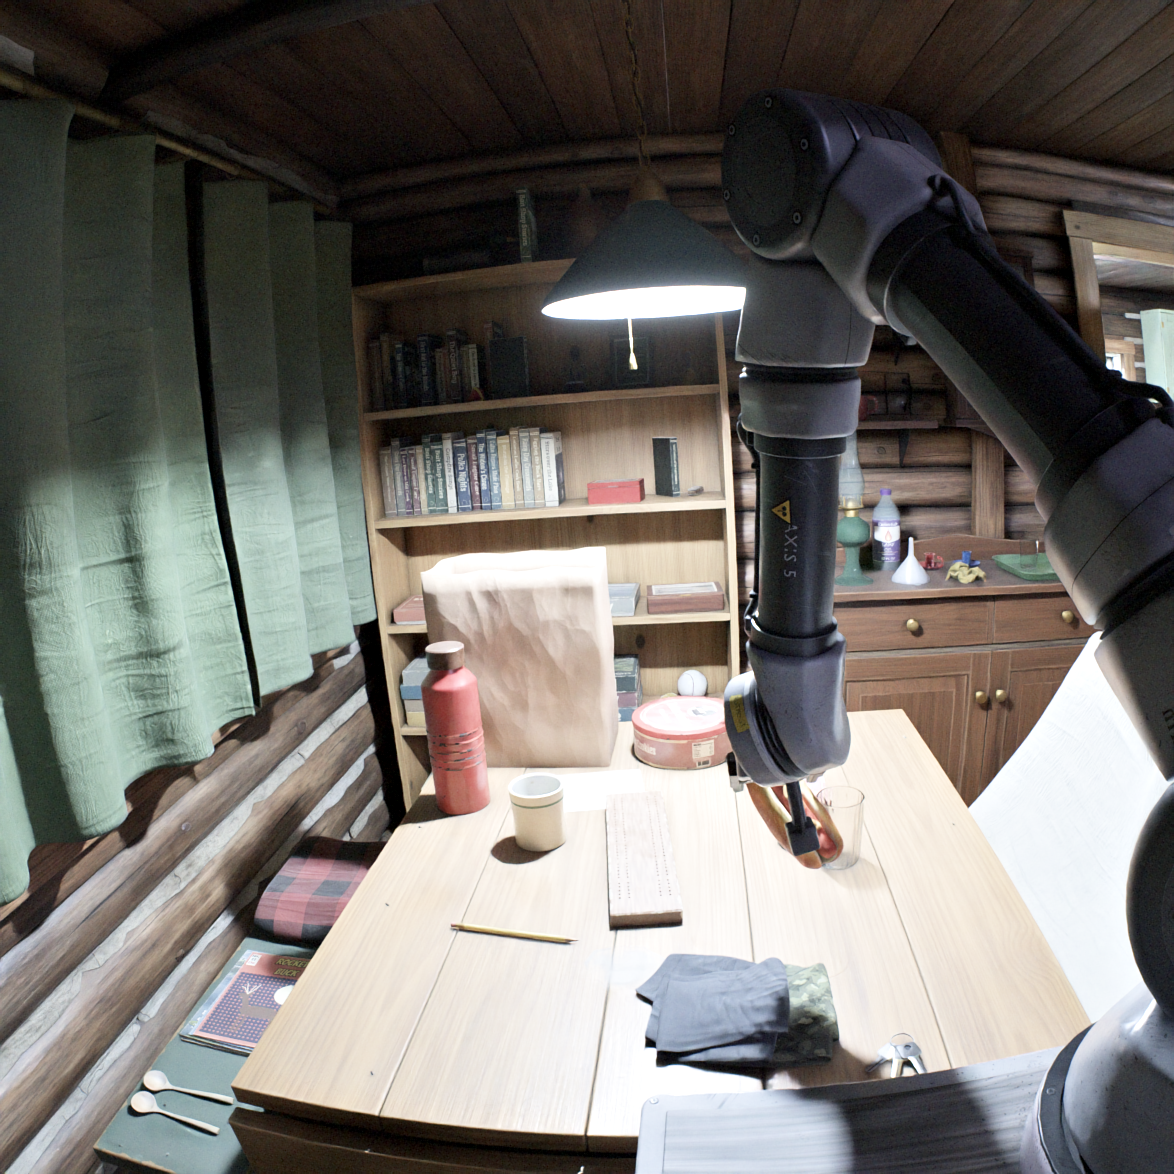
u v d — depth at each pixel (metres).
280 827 1.983
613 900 0.998
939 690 2.139
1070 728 1.406
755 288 0.470
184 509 1.446
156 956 1.382
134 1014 1.289
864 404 2.279
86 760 1.053
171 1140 0.898
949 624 2.110
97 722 1.079
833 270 0.392
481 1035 0.787
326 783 2.285
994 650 2.095
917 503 2.468
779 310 0.457
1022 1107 0.331
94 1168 1.033
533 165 2.390
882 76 1.709
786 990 0.768
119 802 1.113
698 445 2.474
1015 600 2.068
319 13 1.137
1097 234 2.104
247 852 1.808
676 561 2.563
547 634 1.404
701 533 2.533
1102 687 1.356
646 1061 0.731
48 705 1.005
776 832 0.789
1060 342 0.301
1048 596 2.051
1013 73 1.523
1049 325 0.307
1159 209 2.070
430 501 2.444
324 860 1.622
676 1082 0.697
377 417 2.320
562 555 1.553
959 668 2.117
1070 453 0.286
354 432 2.191
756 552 0.578
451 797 1.294
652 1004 0.820
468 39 1.510
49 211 0.907
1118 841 1.197
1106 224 2.088
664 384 2.446
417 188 2.444
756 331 0.480
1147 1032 0.231
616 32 1.529
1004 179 2.158
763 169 0.413
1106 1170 0.234
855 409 0.497
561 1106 0.677
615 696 1.555
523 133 2.238
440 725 1.268
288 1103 0.681
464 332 2.428
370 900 1.060
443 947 0.950
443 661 1.259
